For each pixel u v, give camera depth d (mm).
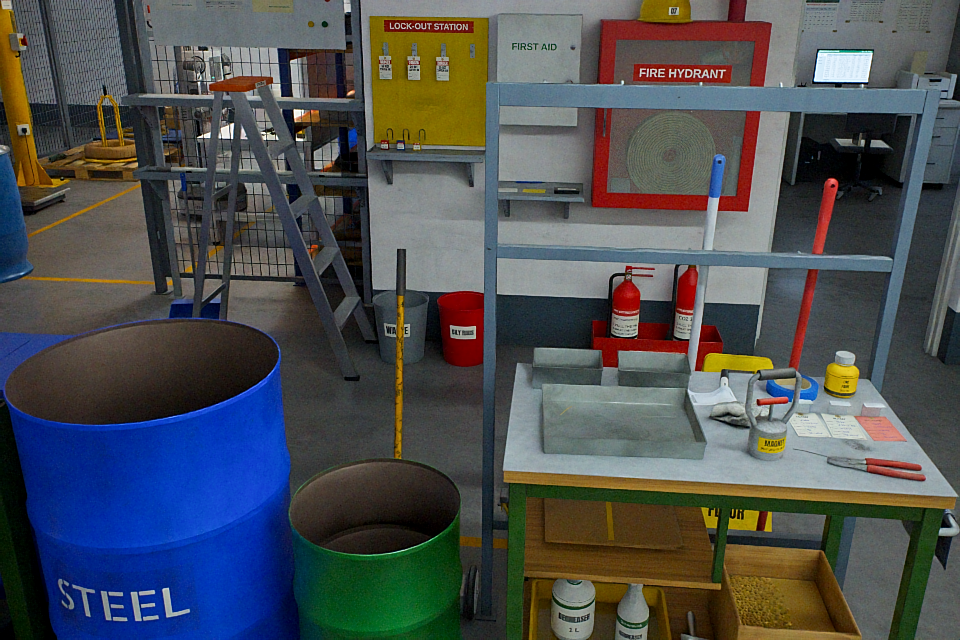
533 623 2086
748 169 3658
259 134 3576
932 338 4226
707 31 3474
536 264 4142
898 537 2834
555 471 1645
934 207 7113
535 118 3743
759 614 2014
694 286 3918
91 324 4505
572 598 2035
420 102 3899
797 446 1746
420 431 3462
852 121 7030
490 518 2327
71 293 4946
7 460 2020
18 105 7172
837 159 8400
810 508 1638
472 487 3080
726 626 1972
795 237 6224
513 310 4239
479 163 3988
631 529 1901
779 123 3806
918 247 6011
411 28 3785
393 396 3754
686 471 1650
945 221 6688
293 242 3713
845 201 7289
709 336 4172
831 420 1850
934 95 1840
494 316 2113
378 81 3881
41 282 5119
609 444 1689
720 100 1881
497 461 3250
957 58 7793
